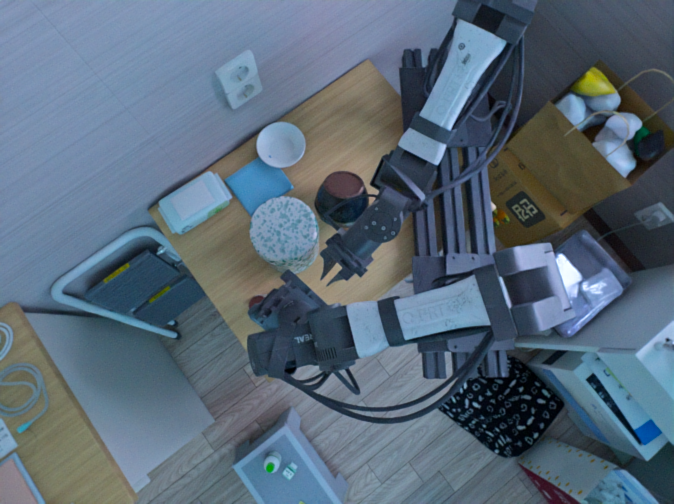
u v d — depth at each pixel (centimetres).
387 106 103.3
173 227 93.6
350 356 52.2
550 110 112.3
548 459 143.7
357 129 102.1
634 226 155.2
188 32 63.8
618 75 124.1
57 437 88.1
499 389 158.0
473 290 47.2
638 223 149.0
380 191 64.9
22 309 100.3
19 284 90.7
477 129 97.4
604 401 130.1
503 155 136.9
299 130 98.9
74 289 108.9
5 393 89.7
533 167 133.5
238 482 155.0
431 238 93.1
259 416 159.3
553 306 47.2
